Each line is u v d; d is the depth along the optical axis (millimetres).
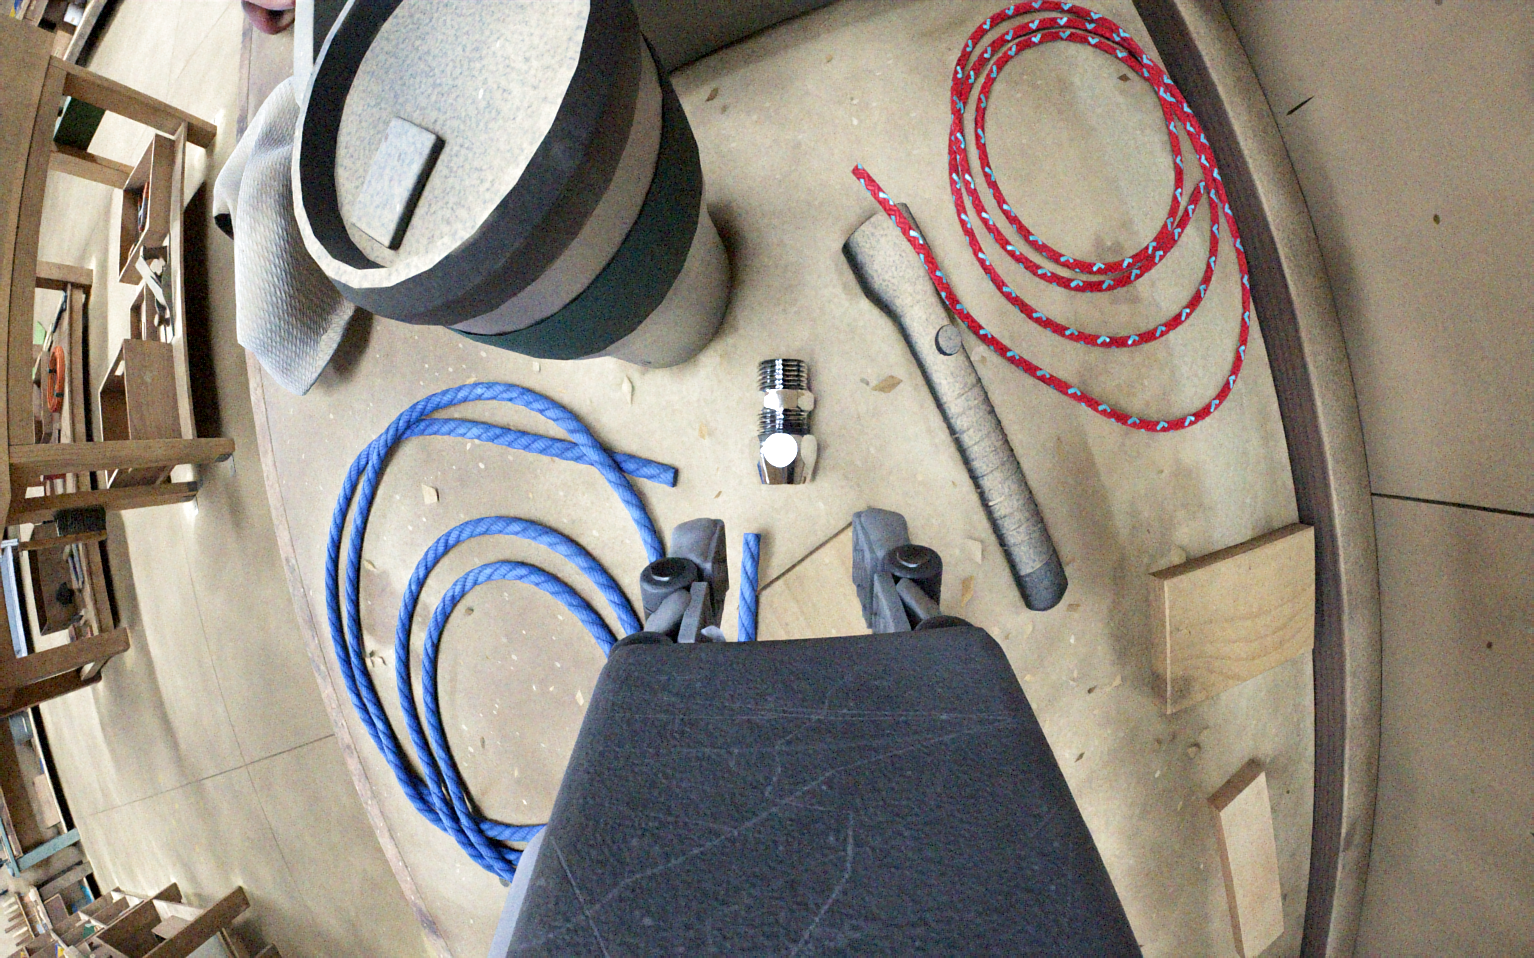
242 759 1373
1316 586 231
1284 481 236
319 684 302
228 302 1267
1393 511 187
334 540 285
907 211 224
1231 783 243
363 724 289
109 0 1409
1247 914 234
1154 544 247
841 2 246
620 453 270
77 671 1384
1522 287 79
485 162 93
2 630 753
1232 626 226
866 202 252
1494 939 80
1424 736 167
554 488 274
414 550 286
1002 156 244
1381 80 120
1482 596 124
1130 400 245
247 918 1467
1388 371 173
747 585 247
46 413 1266
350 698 289
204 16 1255
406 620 282
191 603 1362
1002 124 243
